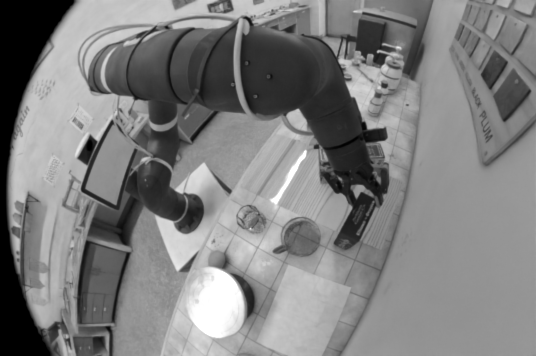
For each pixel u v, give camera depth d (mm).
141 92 108
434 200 350
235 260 523
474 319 106
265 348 407
